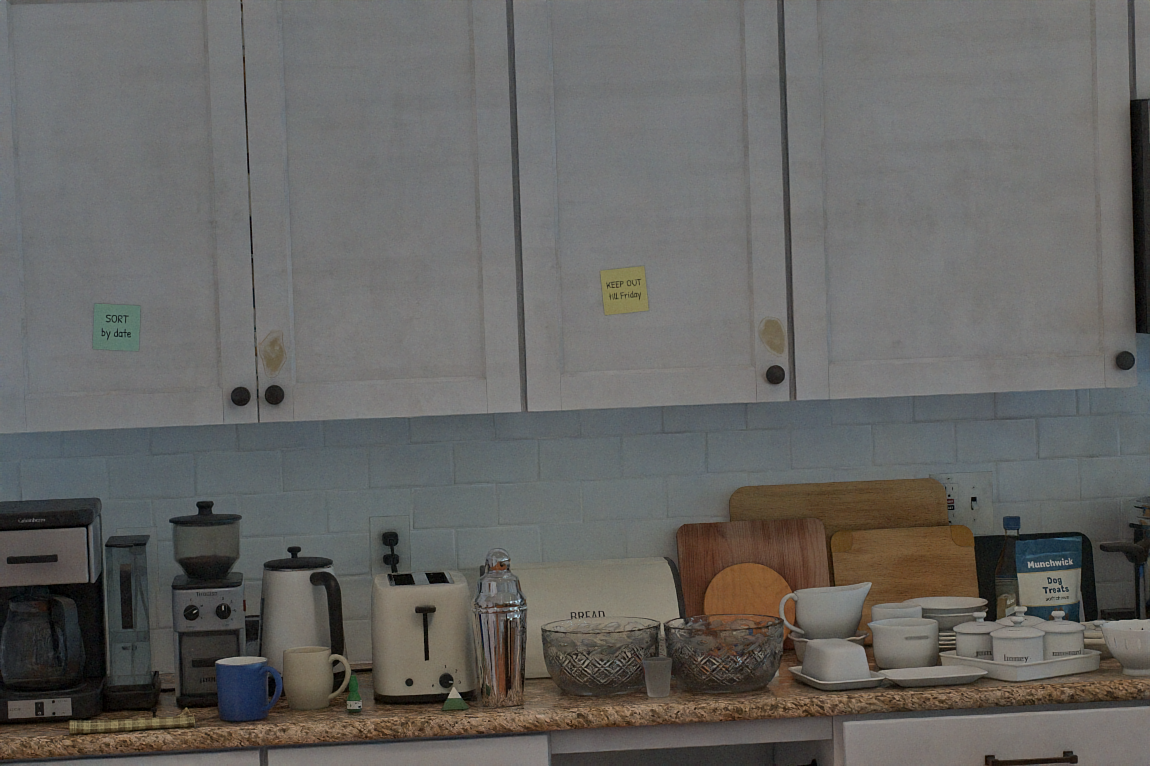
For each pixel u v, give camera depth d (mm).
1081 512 5248
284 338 4771
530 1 4789
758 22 4830
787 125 4845
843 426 5197
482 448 5130
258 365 4768
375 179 4782
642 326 4838
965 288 4892
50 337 4738
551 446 5143
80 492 5060
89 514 4576
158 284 4752
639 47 4818
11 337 4725
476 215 4800
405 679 4619
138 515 5072
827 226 4863
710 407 5169
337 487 5107
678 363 4847
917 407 5208
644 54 4819
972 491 5220
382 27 4772
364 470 5110
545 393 4820
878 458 5205
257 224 4758
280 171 4758
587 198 4819
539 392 4818
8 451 5044
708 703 4551
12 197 4715
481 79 4786
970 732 4558
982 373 4895
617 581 4947
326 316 4783
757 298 4850
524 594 4595
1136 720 4585
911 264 4881
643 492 5163
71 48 4721
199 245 4756
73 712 4573
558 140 4810
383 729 4490
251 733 4470
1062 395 5235
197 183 4752
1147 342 5247
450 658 4626
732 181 4843
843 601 4929
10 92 4708
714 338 4852
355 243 4783
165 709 4672
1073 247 4909
